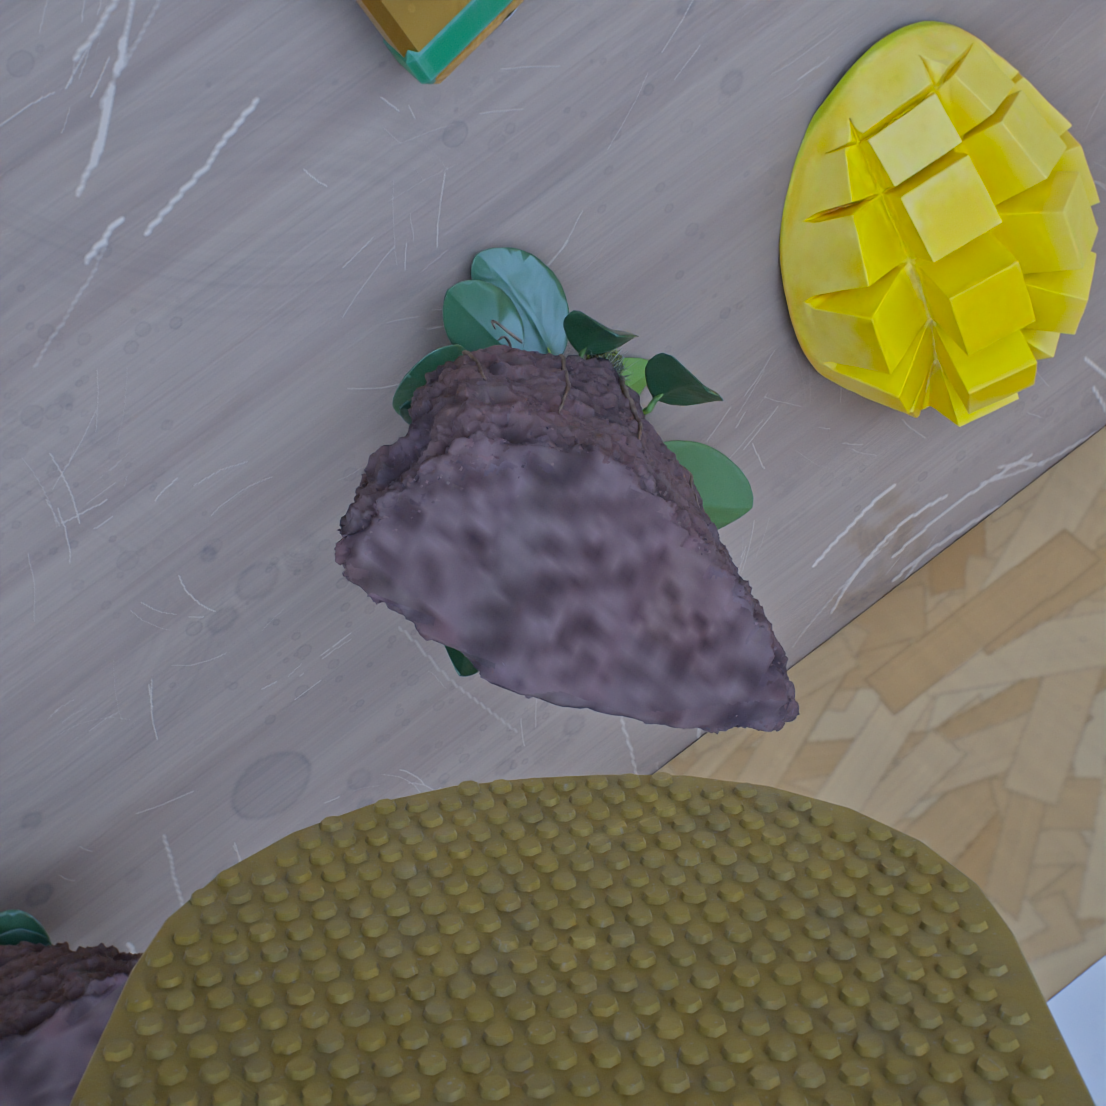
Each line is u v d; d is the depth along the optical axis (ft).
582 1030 0.527
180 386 1.300
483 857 0.646
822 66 1.423
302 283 1.303
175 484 1.342
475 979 0.564
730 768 1.746
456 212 1.333
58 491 1.298
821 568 1.743
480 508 1.162
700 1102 0.489
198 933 0.600
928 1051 0.511
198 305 1.272
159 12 1.149
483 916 0.598
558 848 0.645
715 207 1.447
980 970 0.551
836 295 1.495
